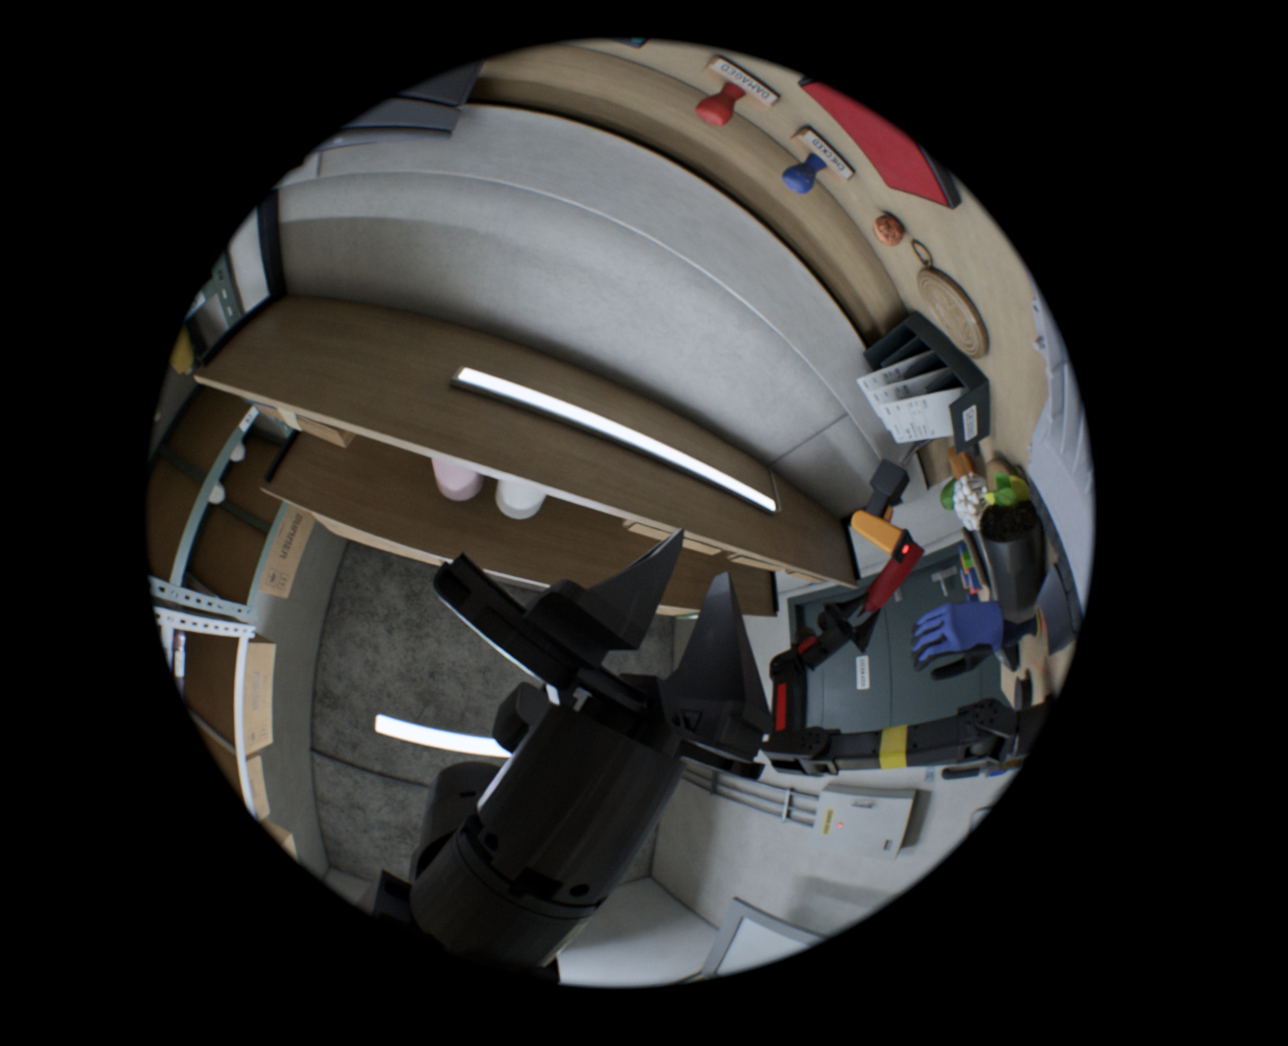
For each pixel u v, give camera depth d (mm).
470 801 65
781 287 222
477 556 537
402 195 128
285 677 695
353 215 119
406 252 207
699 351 371
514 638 83
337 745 881
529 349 375
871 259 158
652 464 394
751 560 548
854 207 102
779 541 490
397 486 496
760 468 565
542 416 335
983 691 367
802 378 374
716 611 129
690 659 121
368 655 1352
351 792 729
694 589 778
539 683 1915
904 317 200
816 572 532
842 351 270
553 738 64
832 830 553
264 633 589
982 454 182
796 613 1594
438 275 253
